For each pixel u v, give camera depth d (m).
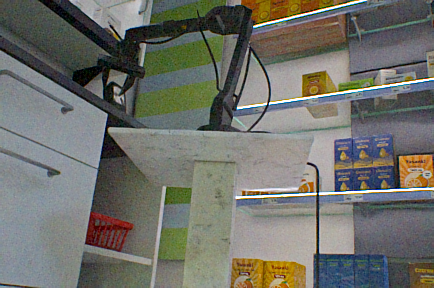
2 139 0.950
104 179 1.616
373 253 1.298
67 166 1.101
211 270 1.003
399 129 1.384
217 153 1.036
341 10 1.428
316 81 1.413
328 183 1.516
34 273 0.988
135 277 1.409
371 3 1.385
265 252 1.538
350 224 1.435
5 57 0.976
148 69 2.089
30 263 0.981
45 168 0.998
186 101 1.911
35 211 1.006
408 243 1.263
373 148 1.321
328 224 1.469
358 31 1.523
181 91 1.944
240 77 1.845
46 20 1.454
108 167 1.627
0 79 0.960
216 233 1.031
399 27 1.499
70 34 1.520
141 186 1.523
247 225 1.605
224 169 1.082
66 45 1.588
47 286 1.015
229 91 1.184
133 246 1.454
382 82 1.366
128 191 1.543
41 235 1.014
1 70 0.938
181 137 0.958
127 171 1.576
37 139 1.030
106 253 1.233
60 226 1.064
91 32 1.499
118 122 1.310
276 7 1.590
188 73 1.960
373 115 1.444
